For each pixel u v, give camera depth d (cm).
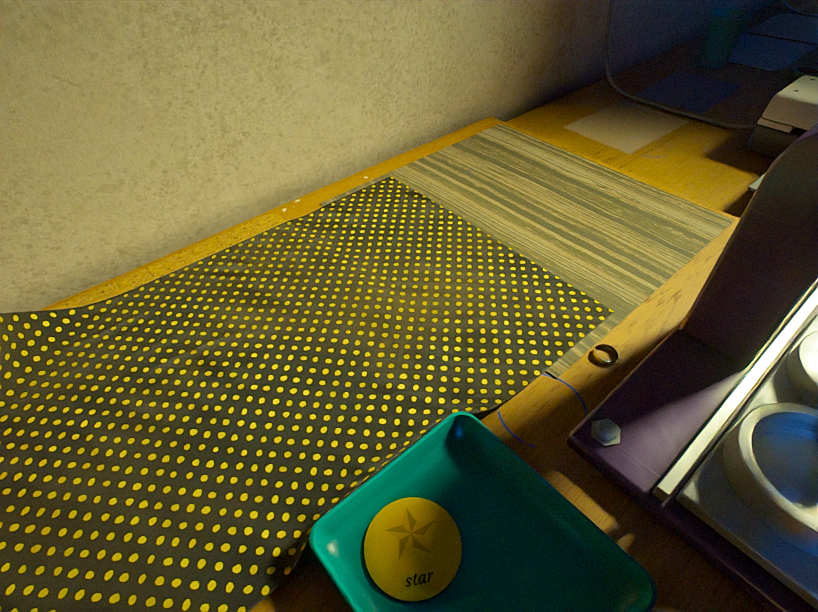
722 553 26.3
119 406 35.3
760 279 31.3
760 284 31.4
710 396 33.6
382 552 27.2
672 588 26.3
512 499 29.7
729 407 31.8
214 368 37.7
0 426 34.3
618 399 33.6
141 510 29.8
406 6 54.0
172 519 29.4
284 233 50.4
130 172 44.1
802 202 27.5
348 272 45.6
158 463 32.0
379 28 53.2
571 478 31.0
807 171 26.6
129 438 33.3
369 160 62.6
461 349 38.8
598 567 26.7
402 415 34.5
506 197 55.0
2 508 30.0
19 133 37.3
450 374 37.0
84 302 43.7
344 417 34.5
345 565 27.1
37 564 27.8
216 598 26.2
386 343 39.4
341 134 57.5
